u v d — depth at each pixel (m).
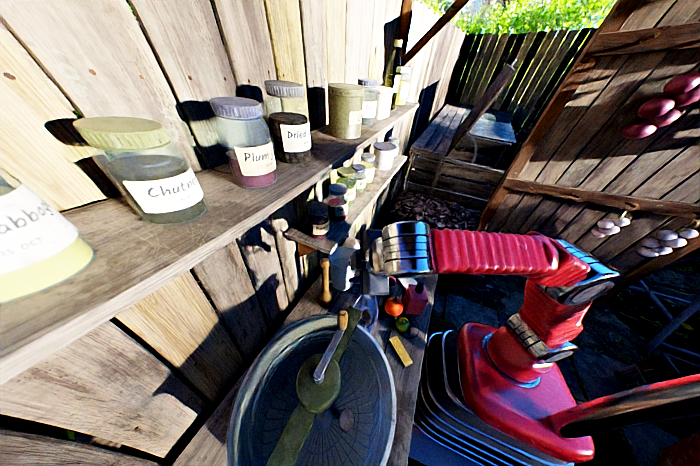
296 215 0.872
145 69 0.372
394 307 0.965
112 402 0.499
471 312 1.989
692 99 0.953
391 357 0.879
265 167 0.412
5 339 0.214
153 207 0.304
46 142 0.320
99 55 0.335
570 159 1.216
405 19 1.166
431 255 0.301
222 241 0.327
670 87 0.955
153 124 0.290
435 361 1.055
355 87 0.666
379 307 1.041
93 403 0.471
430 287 1.157
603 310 2.155
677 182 1.149
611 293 1.506
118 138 0.259
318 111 0.778
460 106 4.358
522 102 4.332
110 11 0.336
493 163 3.065
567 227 1.391
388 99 0.942
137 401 0.543
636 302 2.258
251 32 0.499
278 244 0.806
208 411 0.776
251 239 0.671
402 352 0.883
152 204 0.301
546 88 4.142
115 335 0.452
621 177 1.193
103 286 0.251
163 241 0.305
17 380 0.380
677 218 1.217
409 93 1.818
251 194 0.413
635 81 1.030
